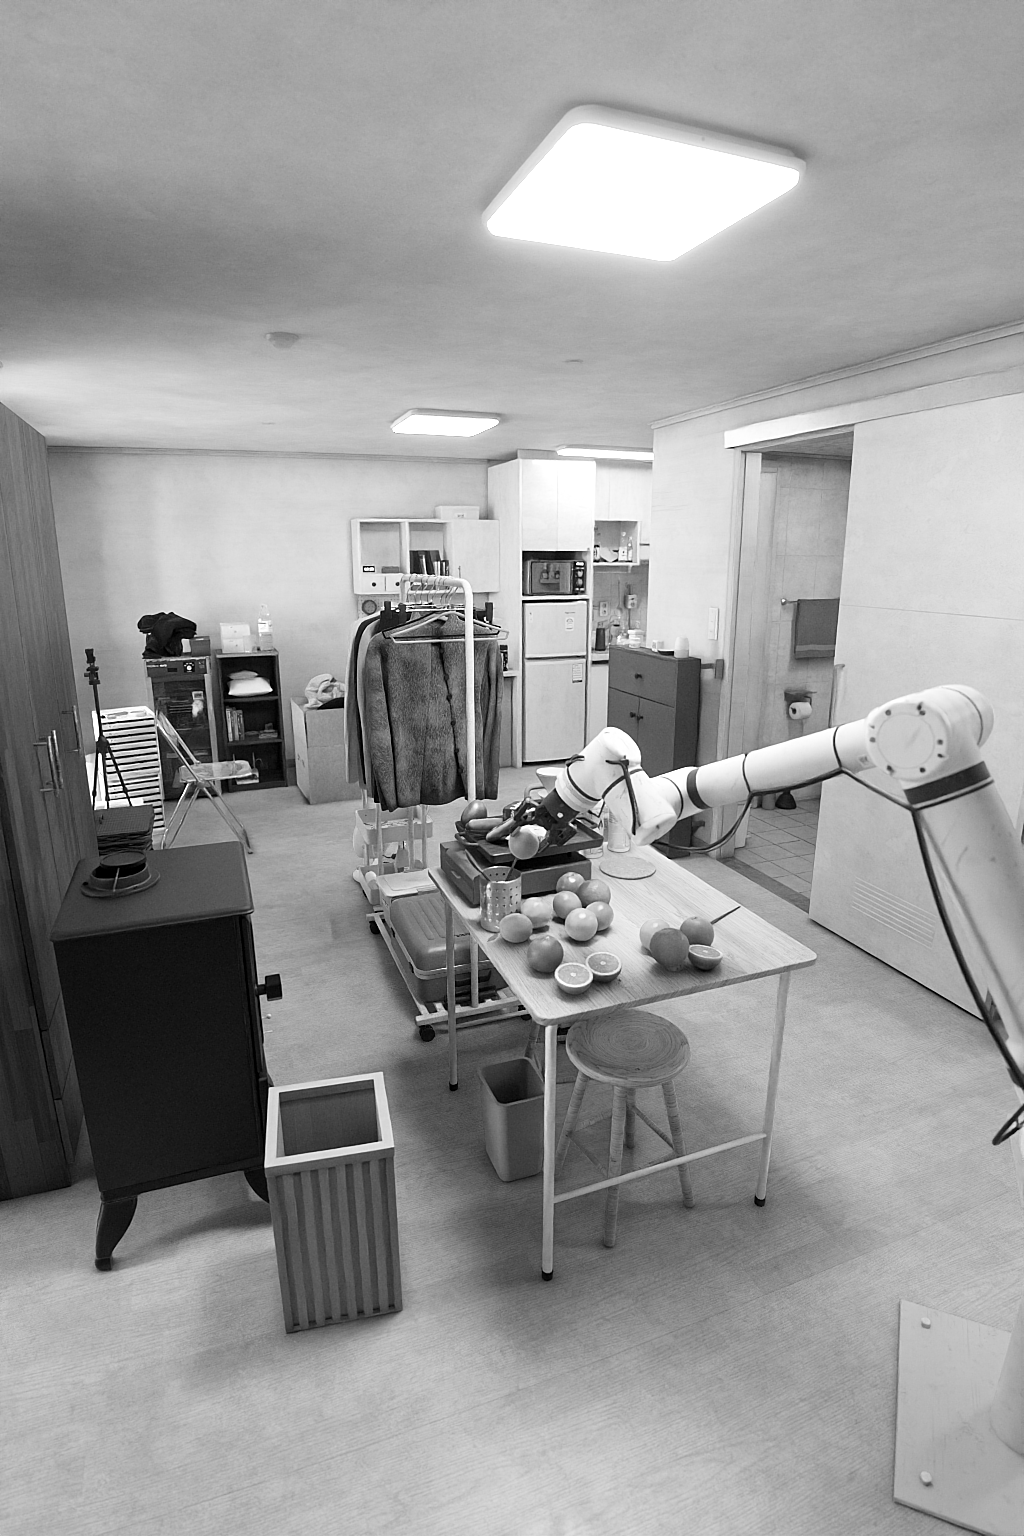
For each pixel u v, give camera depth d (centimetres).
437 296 227.9
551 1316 168.9
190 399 372.2
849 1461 138.4
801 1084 245.4
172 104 125.8
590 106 128.2
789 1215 195.2
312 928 351.2
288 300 229.6
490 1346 162.0
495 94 125.1
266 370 317.0
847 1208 196.9
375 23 106.8
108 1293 172.6
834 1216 194.5
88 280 207.8
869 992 297.5
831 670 519.8
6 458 203.5
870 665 310.6
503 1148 203.4
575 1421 146.8
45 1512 129.1
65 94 121.3
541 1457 140.4
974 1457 136.8
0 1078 190.5
